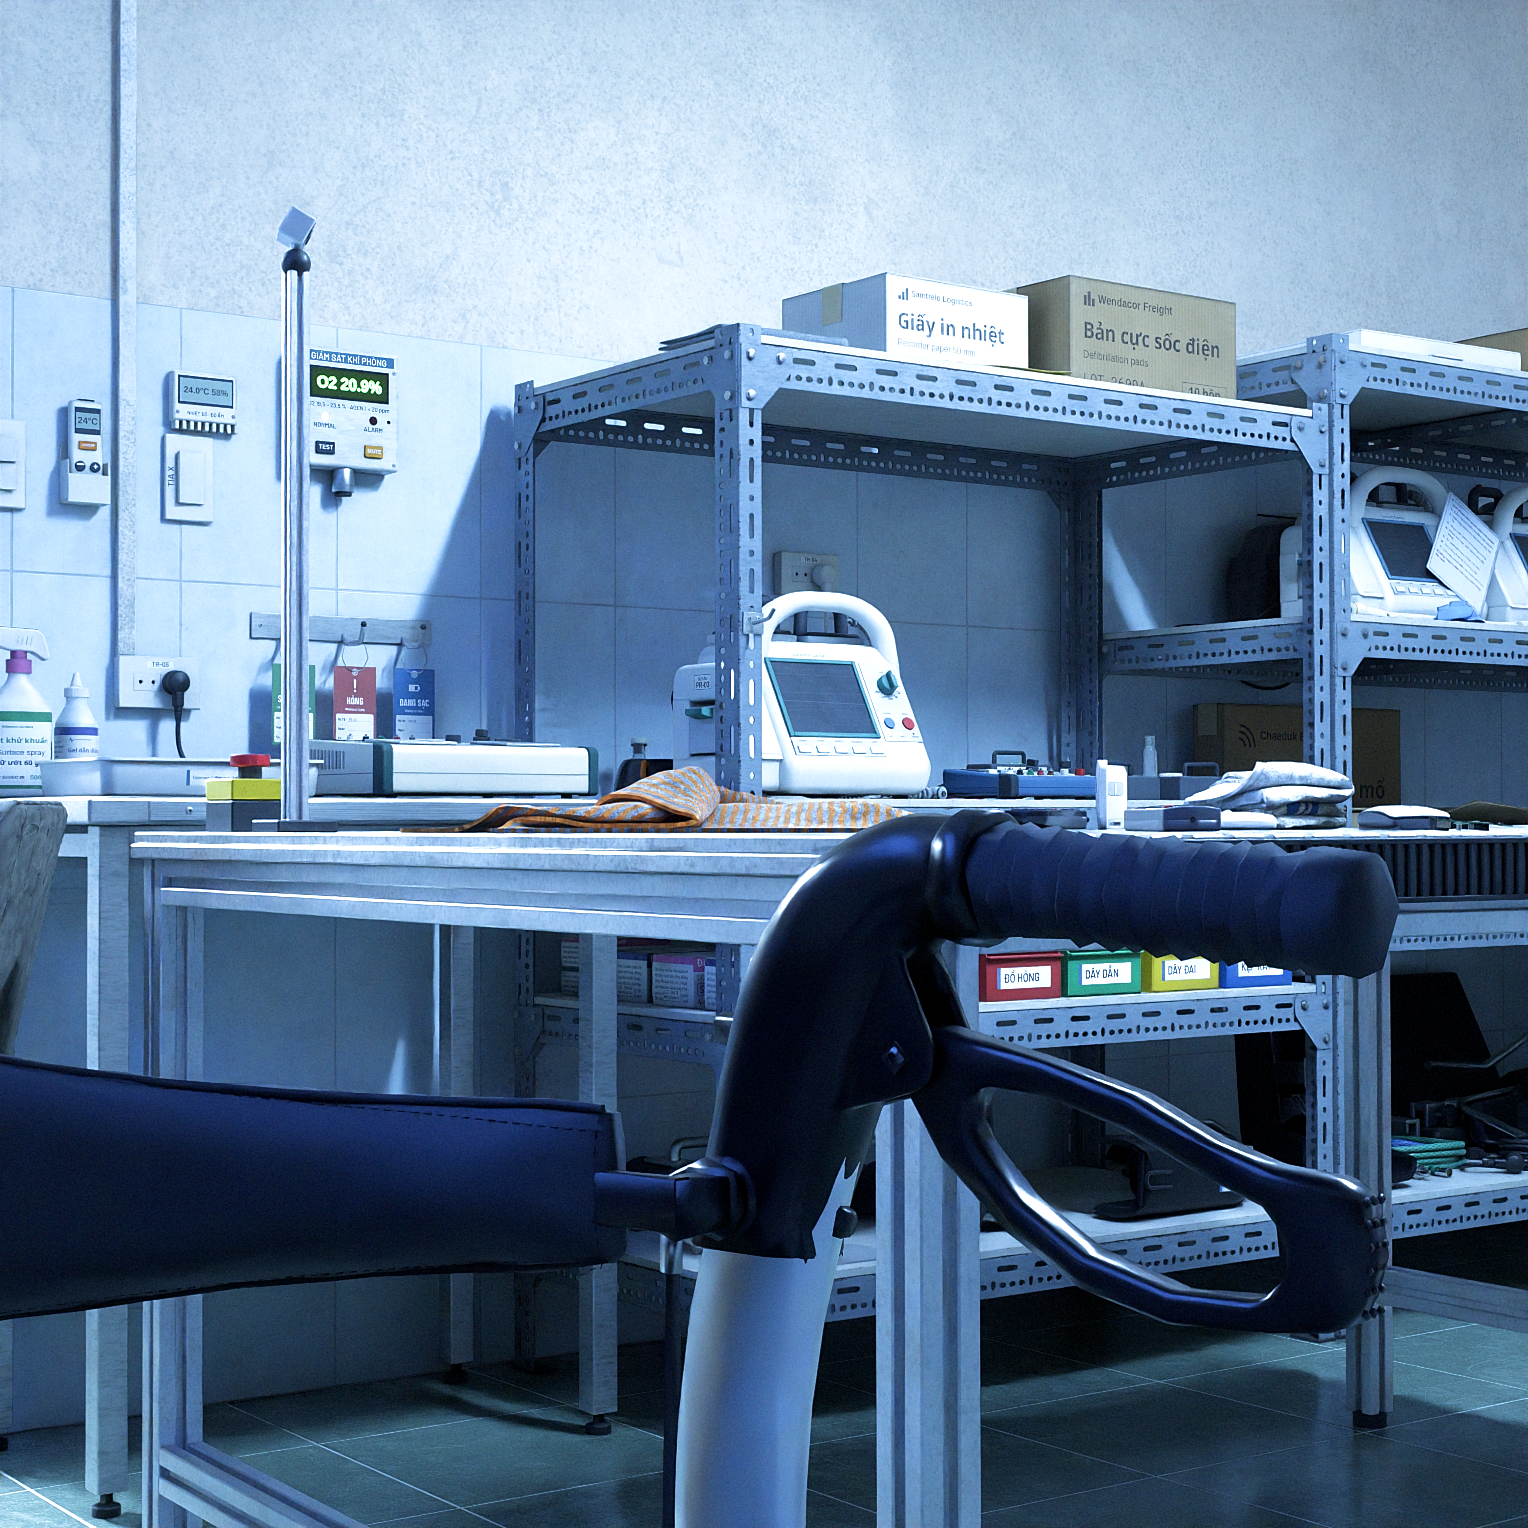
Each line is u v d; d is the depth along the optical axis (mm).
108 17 3653
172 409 3680
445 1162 613
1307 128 5132
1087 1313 4378
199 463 3705
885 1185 1562
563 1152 602
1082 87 4770
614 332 4149
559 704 4074
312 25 3842
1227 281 4989
